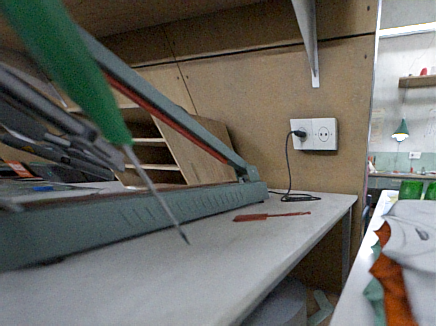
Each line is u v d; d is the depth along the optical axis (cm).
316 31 42.7
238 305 14.4
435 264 14.5
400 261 15.8
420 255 17.7
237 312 14.4
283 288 57.2
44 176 66.9
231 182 39.2
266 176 70.3
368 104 48.1
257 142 63.1
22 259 16.1
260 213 37.6
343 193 65.4
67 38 9.3
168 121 27.0
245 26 45.8
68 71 9.7
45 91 72.4
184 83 58.3
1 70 12.8
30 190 52.9
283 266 20.4
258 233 27.3
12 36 58.0
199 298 14.2
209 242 23.8
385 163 258.6
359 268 29.0
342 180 62.6
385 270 21.0
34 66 69.5
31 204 17.5
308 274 100.3
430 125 219.2
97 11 46.8
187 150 50.5
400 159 250.2
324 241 82.1
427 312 10.7
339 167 60.3
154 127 66.7
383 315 17.8
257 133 61.2
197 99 60.1
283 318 47.3
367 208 112.9
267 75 50.6
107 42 57.4
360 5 38.5
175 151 47.8
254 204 45.0
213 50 50.7
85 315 12.4
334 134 51.9
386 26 182.7
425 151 236.5
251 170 42.4
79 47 9.9
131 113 48.4
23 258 16.2
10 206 15.9
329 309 82.4
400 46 188.0
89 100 10.6
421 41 182.1
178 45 52.4
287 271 25.6
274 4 42.0
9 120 17.8
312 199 51.3
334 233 77.7
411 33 179.5
